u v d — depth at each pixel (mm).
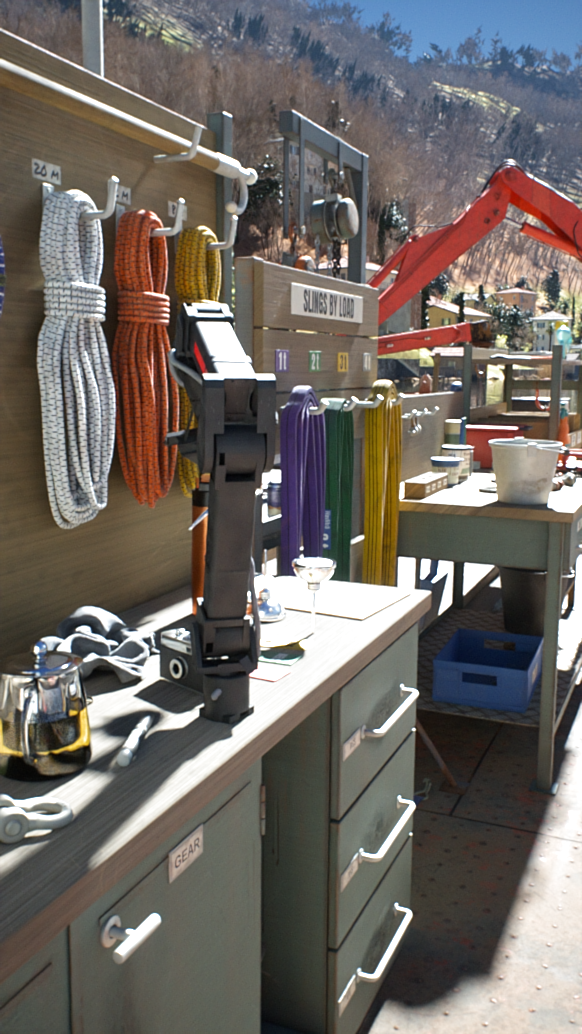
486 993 1933
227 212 1984
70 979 880
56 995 864
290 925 1630
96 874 872
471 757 3094
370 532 2689
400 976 1983
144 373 1633
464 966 2016
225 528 1155
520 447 2767
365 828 1706
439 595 4394
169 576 1898
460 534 2895
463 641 3381
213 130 1954
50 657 1074
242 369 1135
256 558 2182
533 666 3066
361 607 1784
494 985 1958
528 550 2820
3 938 759
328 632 1633
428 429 3601
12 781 1041
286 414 2111
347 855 1621
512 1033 1818
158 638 1588
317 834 1585
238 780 1194
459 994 1929
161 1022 1050
